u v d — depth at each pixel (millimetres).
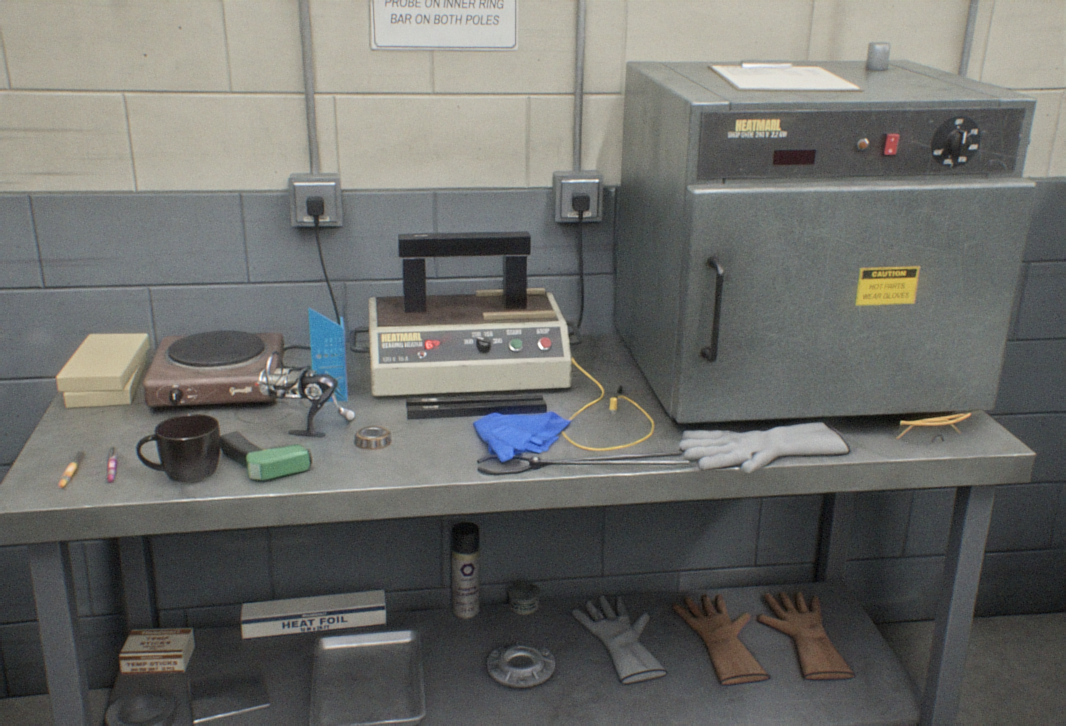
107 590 2726
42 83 2289
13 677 2771
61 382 2195
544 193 2532
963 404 2181
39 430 2121
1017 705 2843
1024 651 3046
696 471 2027
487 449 2083
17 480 1944
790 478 2065
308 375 2076
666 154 2098
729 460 2029
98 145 2348
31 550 1923
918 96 2030
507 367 2290
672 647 2642
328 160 2430
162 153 2372
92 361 2264
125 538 2563
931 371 2142
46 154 2339
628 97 2387
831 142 1991
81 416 2180
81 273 2438
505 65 2415
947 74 2288
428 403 2244
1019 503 3058
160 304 2489
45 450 2048
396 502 1955
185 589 2758
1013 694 2881
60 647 1999
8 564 2661
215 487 1931
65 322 2472
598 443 2117
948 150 2025
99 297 2463
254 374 2210
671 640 2667
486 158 2482
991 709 2825
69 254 2420
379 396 2293
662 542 2928
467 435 2136
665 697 2479
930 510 3022
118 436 2104
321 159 2427
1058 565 3155
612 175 2542
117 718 2347
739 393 2095
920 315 2094
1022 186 2030
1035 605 3195
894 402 2155
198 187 2409
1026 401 2941
